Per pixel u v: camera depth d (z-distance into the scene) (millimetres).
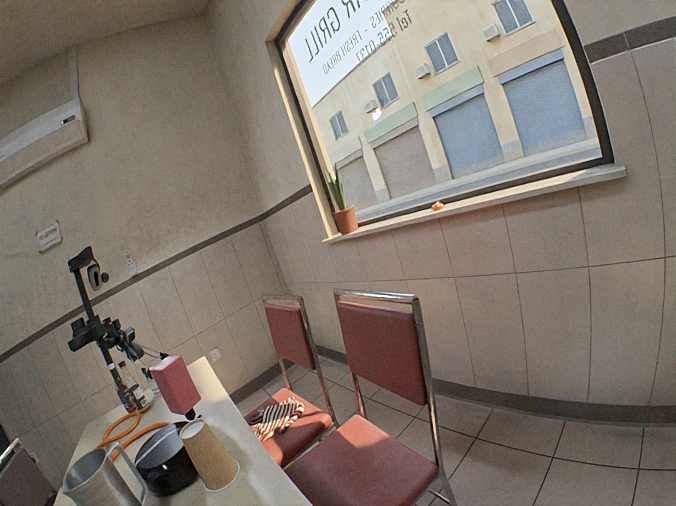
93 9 1346
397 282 1512
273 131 1979
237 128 2455
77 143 1600
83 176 1671
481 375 1240
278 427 1016
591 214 674
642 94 420
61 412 1350
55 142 1413
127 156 1913
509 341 1067
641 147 475
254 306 2491
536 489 709
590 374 775
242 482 436
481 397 1275
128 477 484
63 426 1334
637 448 518
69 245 1581
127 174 1912
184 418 728
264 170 2281
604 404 728
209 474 422
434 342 1433
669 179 418
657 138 421
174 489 420
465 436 1150
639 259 558
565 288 812
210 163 2352
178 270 2132
